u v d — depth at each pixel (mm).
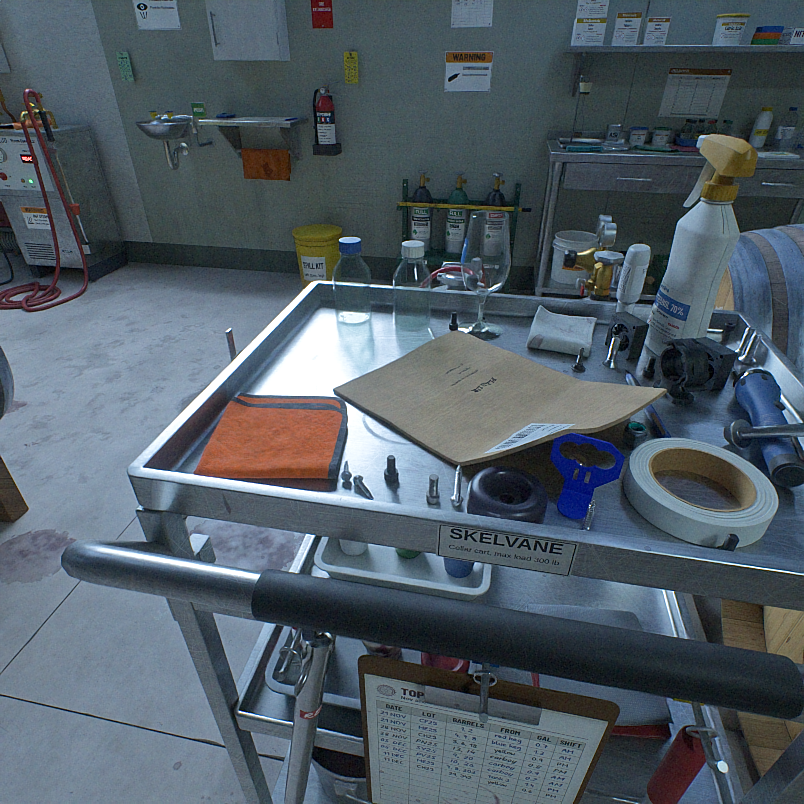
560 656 279
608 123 2854
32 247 3446
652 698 642
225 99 3169
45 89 3347
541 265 2809
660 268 2870
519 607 772
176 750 1114
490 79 2849
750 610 914
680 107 2751
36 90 3362
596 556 366
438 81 2903
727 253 566
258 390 582
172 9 2963
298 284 3517
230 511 417
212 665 562
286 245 3600
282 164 3228
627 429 496
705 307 598
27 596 1437
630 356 644
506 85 2851
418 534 389
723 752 587
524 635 284
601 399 530
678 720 639
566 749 479
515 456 485
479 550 385
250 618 496
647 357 652
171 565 325
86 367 2534
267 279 3598
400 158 3156
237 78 3093
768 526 411
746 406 532
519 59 2777
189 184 3500
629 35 2460
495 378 596
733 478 439
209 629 545
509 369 613
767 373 542
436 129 3034
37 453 1969
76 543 351
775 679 264
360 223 3417
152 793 1048
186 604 505
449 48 2811
